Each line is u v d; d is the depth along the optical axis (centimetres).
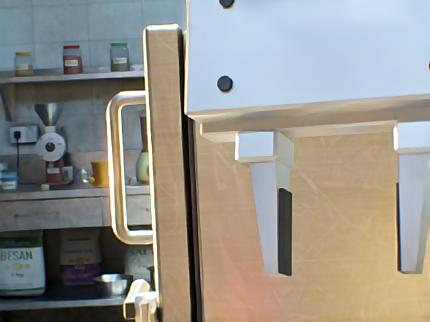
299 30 41.7
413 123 40.4
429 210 41.3
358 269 94.6
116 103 104.4
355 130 42.4
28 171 618.8
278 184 42.4
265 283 94.7
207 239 94.5
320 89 41.0
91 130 619.9
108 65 617.7
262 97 41.8
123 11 615.8
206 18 43.2
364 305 94.8
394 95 39.9
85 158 617.9
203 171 94.2
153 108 97.5
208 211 94.4
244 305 94.9
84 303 557.8
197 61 43.0
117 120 104.6
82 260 596.3
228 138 44.2
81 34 616.9
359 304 94.8
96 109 619.2
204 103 42.6
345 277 94.6
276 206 42.0
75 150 620.7
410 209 40.2
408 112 41.0
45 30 617.0
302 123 42.4
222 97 42.3
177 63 97.3
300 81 41.3
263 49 42.1
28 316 626.6
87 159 617.9
